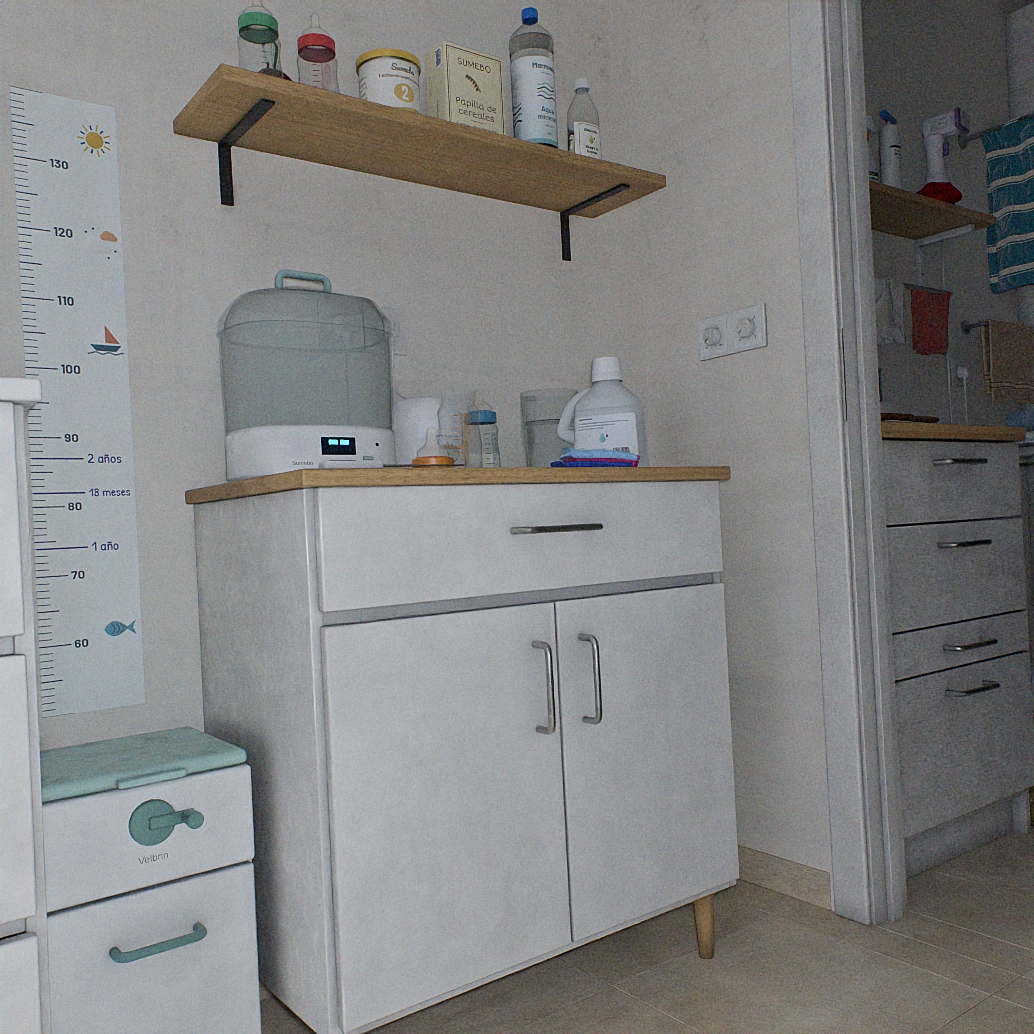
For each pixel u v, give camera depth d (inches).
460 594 50.39
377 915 46.89
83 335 55.89
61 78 55.75
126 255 57.53
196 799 48.40
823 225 67.66
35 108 54.83
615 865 56.20
